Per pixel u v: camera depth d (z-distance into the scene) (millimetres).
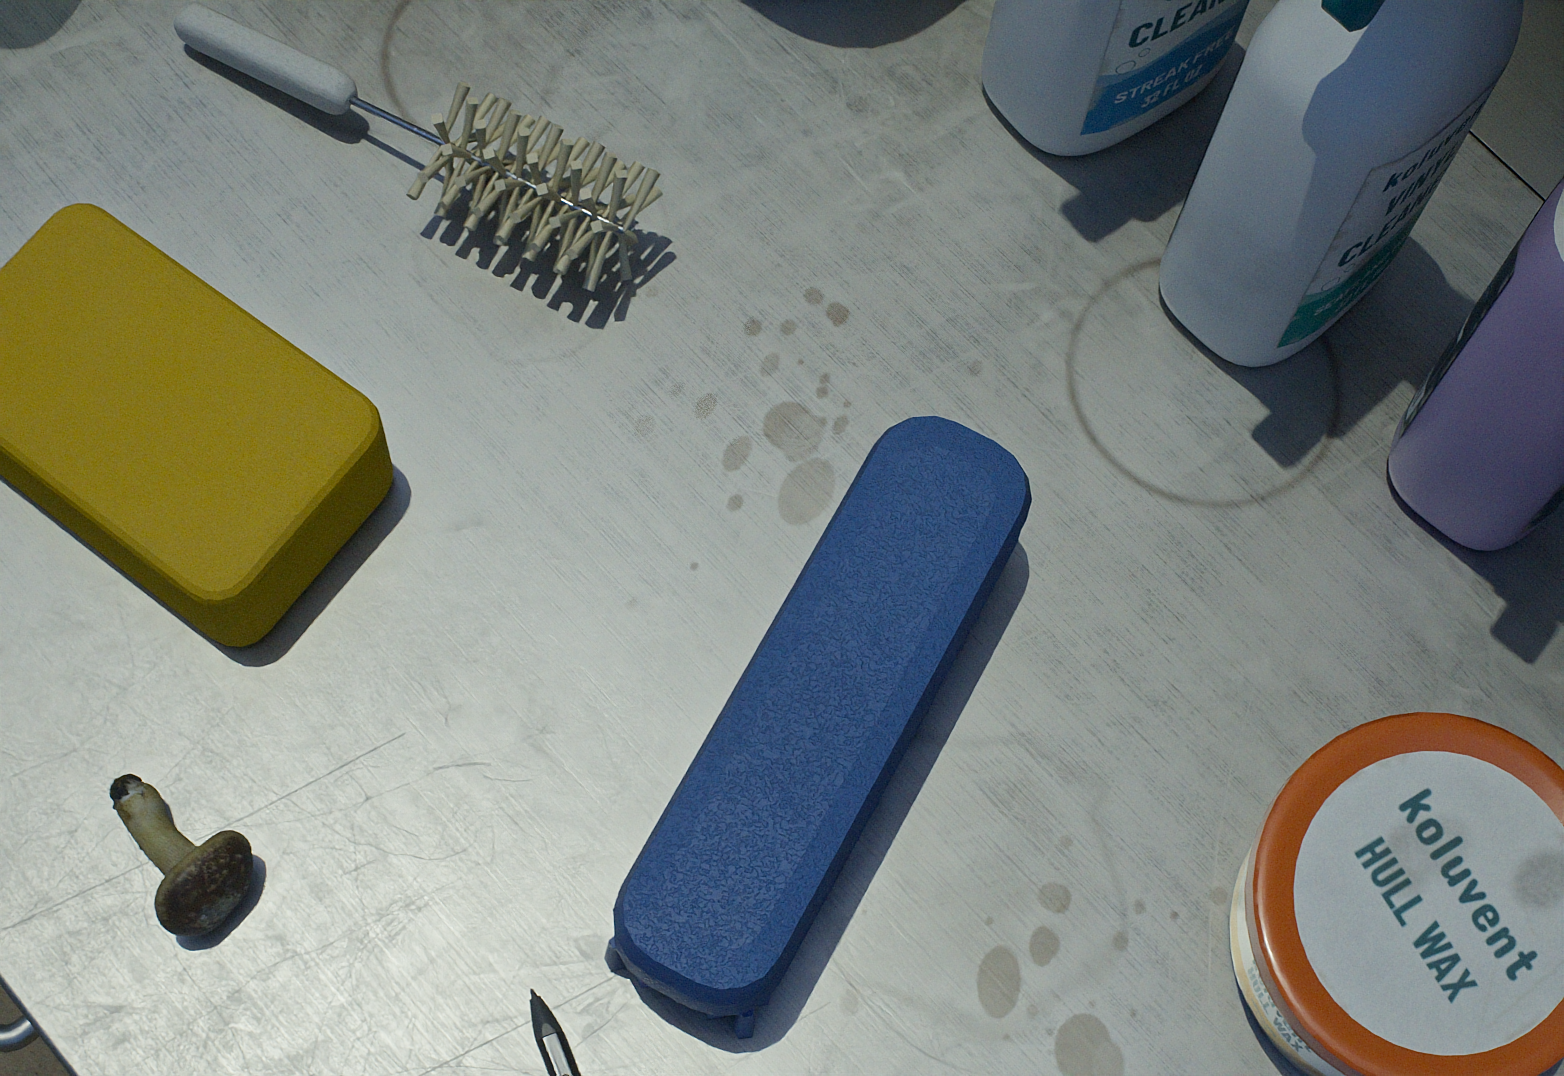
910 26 882
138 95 851
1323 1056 696
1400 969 701
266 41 833
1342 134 690
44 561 779
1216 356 836
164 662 768
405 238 834
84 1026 720
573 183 792
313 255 829
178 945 732
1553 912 711
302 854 746
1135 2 765
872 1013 738
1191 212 785
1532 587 809
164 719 760
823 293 835
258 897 740
